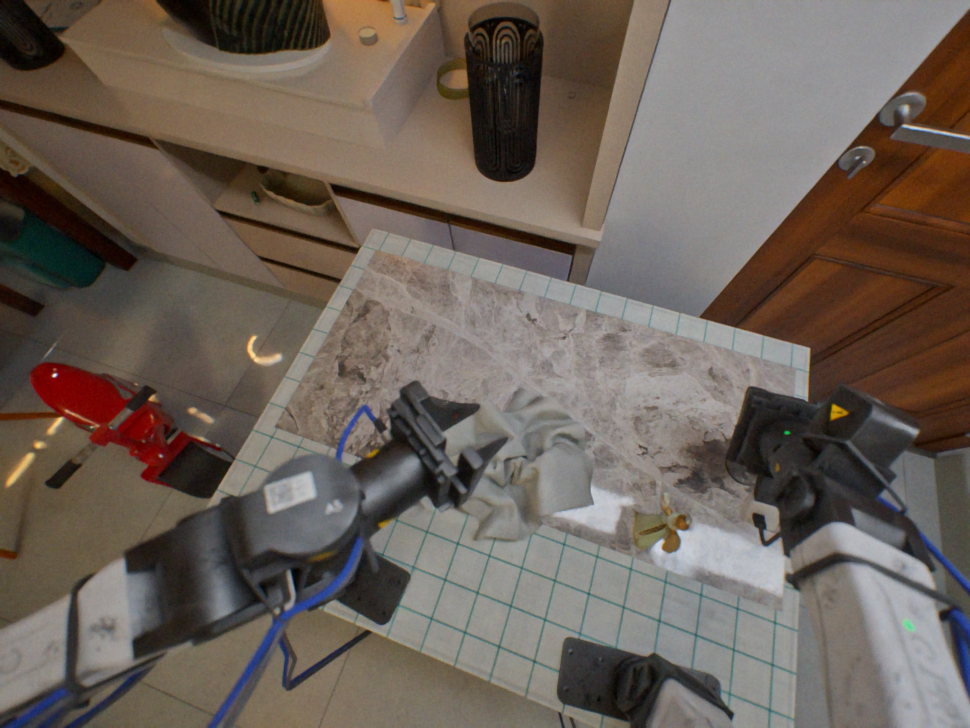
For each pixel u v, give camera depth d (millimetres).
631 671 453
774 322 1128
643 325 736
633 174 683
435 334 733
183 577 262
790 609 560
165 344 1655
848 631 251
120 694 376
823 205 774
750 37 475
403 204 945
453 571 582
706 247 773
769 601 562
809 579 295
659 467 635
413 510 406
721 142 591
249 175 1244
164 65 872
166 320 1700
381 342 728
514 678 532
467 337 730
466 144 900
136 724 1169
